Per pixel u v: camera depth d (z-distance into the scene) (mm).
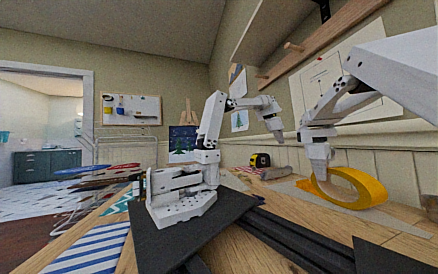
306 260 104
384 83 79
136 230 124
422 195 167
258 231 139
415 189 199
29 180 2155
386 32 221
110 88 1377
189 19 1133
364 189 168
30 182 2156
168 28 1214
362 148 252
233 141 931
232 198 186
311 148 212
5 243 804
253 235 142
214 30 1254
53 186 1923
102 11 1039
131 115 1399
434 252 116
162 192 154
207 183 189
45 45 1231
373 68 85
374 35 234
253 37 422
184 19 1131
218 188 228
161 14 1080
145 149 1357
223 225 127
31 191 1749
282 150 473
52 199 1457
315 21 337
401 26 205
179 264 90
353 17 249
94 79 1337
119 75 1416
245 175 391
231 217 140
